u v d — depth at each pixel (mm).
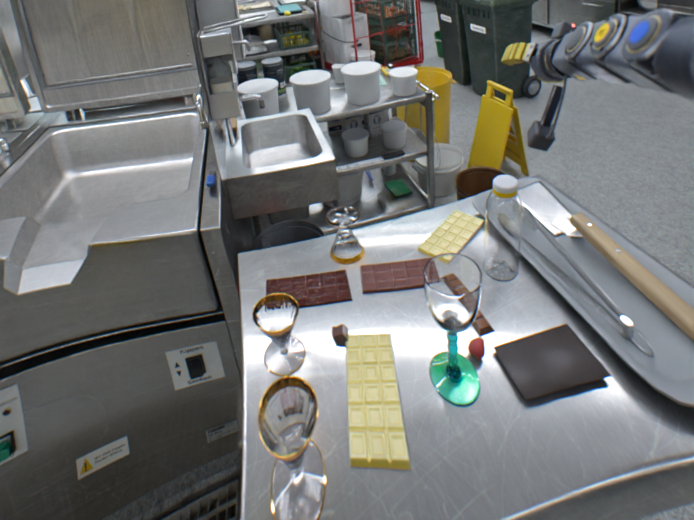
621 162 2110
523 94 3209
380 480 421
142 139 1533
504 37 3051
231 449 950
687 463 433
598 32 308
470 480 417
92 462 878
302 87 1774
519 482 415
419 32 3988
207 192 999
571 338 526
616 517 420
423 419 463
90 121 1549
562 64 379
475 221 806
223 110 1083
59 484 869
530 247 688
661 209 1722
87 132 1489
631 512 423
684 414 462
